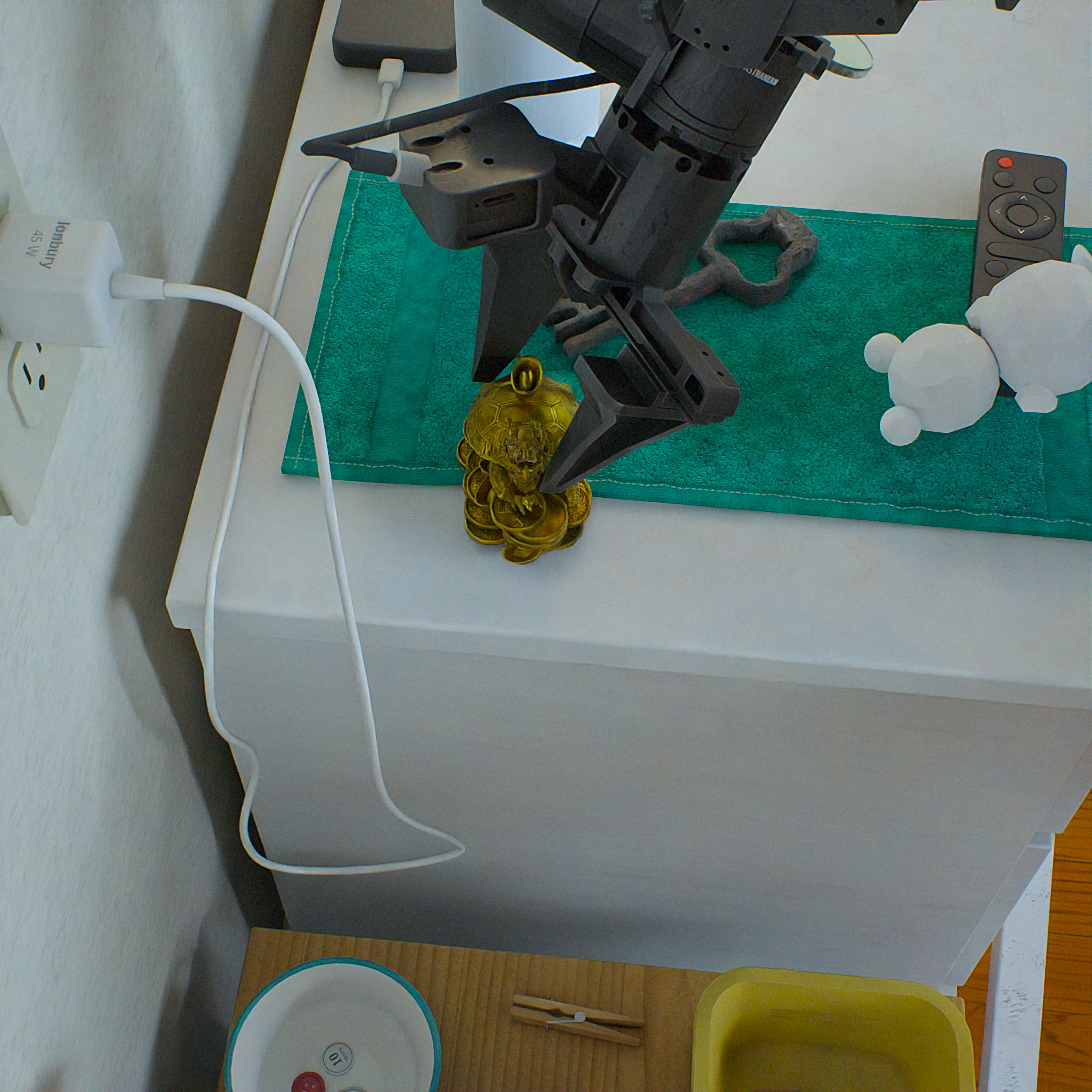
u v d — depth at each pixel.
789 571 0.707
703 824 0.861
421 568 0.707
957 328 0.711
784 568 0.708
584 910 0.977
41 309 0.487
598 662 0.701
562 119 0.799
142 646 0.775
